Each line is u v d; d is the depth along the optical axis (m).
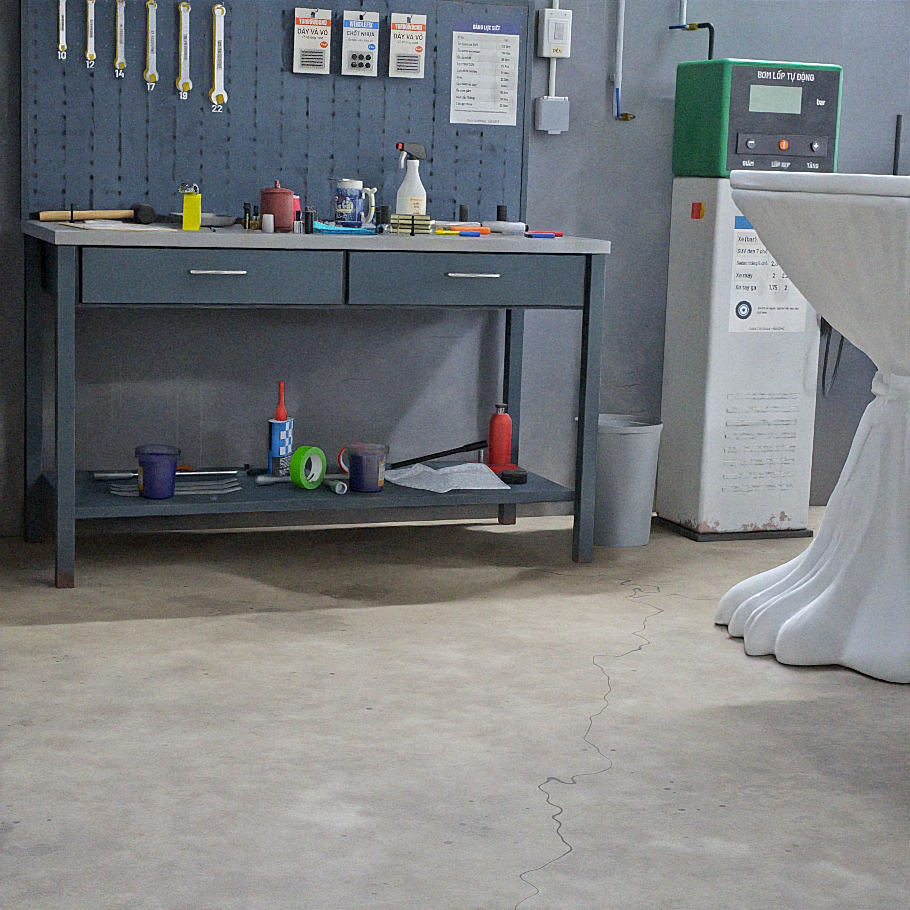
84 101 5.112
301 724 3.649
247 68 5.256
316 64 5.300
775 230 4.206
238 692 3.849
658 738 3.640
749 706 3.878
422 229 5.099
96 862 2.909
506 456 5.476
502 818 3.167
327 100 5.353
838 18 5.965
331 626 4.414
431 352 5.654
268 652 4.165
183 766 3.376
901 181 3.907
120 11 5.093
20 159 5.086
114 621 4.390
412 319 5.615
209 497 4.915
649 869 2.961
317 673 4.011
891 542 4.293
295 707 3.759
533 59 5.621
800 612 4.246
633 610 4.679
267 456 5.522
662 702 3.885
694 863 2.993
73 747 3.460
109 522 5.385
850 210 3.981
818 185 3.998
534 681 4.008
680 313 5.645
